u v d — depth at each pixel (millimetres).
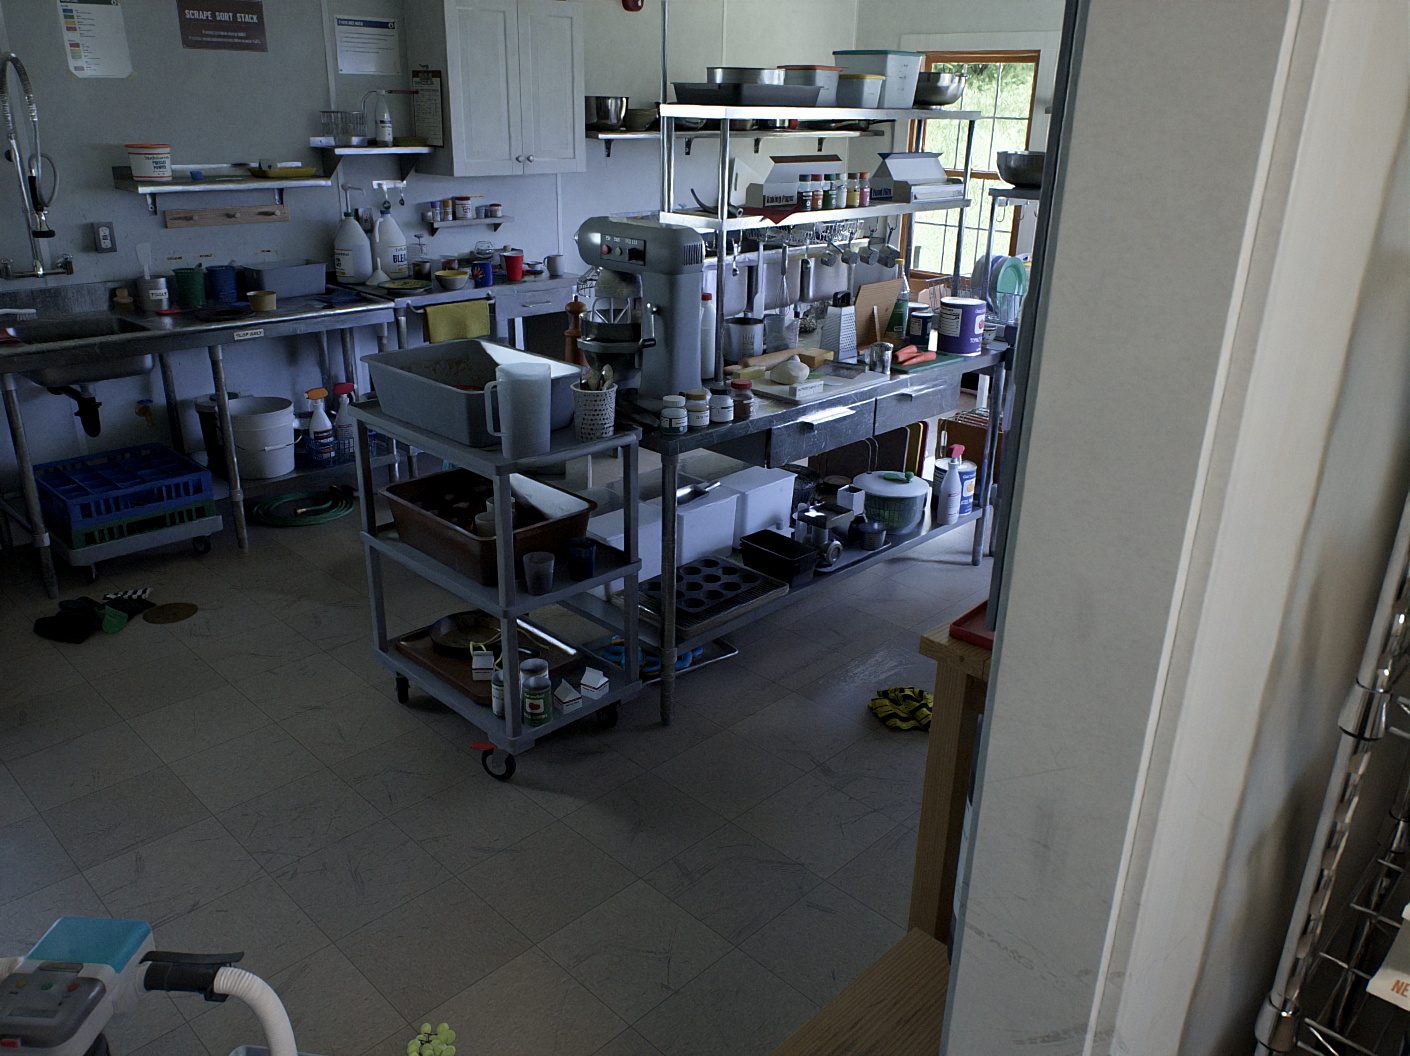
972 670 1774
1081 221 716
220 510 4650
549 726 2796
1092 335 730
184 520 4071
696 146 6253
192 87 4264
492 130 4910
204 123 4331
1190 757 816
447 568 2855
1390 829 1304
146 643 3528
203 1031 2085
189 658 3442
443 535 2805
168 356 4374
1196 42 641
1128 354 716
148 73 4141
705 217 3109
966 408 6488
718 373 3238
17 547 4231
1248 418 696
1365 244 839
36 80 3891
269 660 3441
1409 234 927
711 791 2844
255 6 4348
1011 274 4313
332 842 2617
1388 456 1108
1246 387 684
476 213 5327
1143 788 805
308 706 3190
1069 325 740
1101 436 743
